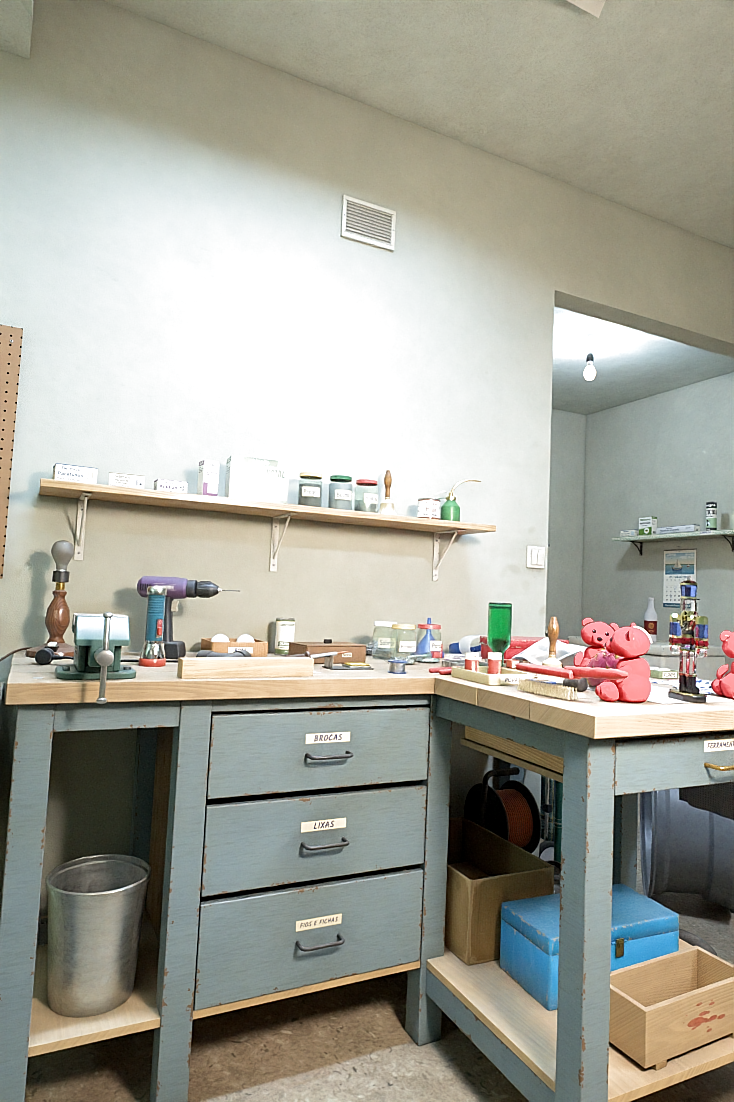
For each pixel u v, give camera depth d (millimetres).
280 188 2213
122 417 1968
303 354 2224
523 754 1490
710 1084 1562
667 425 4853
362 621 2276
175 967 1408
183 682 1406
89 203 1953
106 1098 1437
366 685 1589
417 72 2212
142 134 2027
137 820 1868
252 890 1969
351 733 1605
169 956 1404
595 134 2466
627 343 4019
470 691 1533
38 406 1872
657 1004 1323
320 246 2267
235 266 2135
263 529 2139
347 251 2310
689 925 2342
